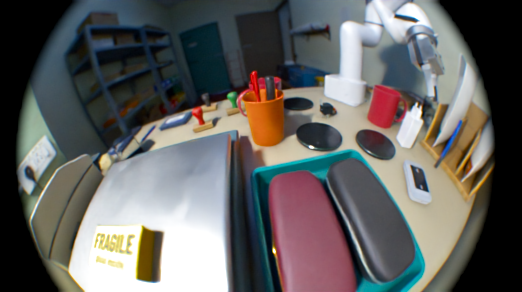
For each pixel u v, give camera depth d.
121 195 0.135
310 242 0.099
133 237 0.074
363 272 0.079
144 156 0.199
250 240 0.149
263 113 0.226
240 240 0.111
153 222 0.105
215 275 0.070
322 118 0.331
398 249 0.064
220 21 2.499
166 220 0.107
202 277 0.069
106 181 0.165
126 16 0.785
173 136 0.385
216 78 3.579
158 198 0.127
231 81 3.708
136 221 0.105
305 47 1.793
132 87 1.334
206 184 0.135
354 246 0.100
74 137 0.524
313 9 1.103
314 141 0.255
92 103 0.716
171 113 1.764
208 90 3.779
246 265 0.104
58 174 0.071
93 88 0.595
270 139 0.263
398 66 0.521
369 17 0.209
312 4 1.054
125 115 0.904
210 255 0.082
